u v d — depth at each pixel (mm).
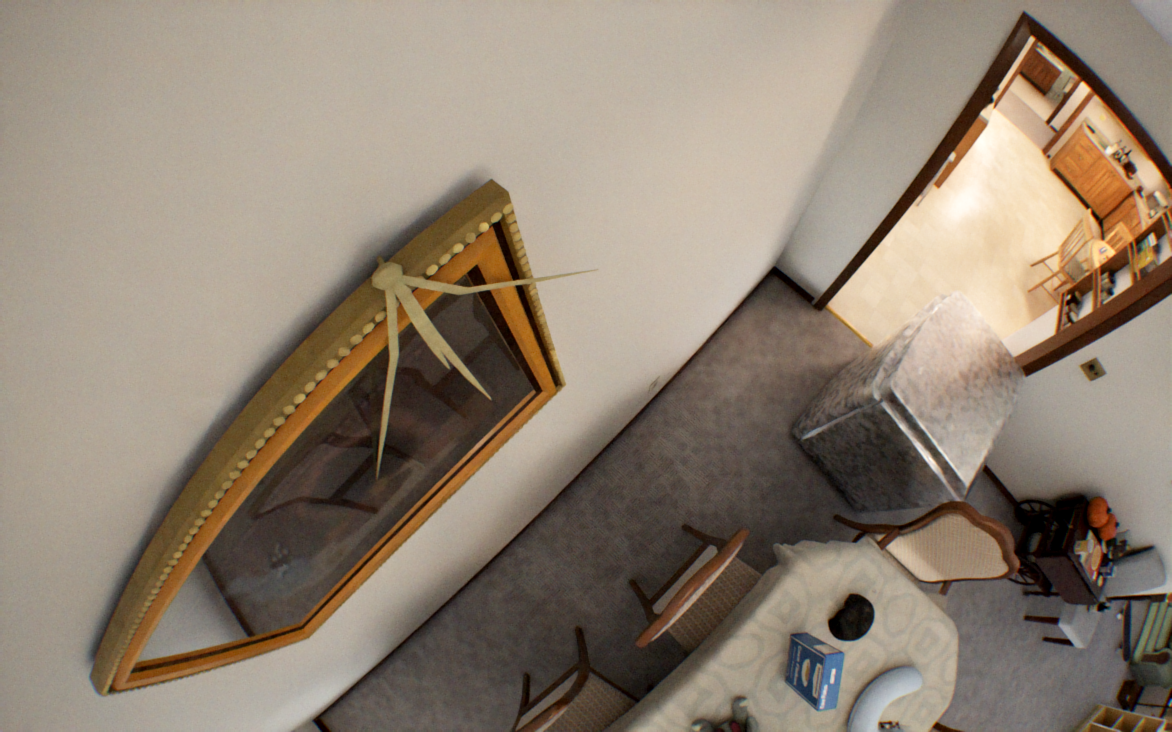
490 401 638
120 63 69
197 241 174
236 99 142
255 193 192
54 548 115
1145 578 896
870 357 1751
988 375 1341
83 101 61
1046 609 1673
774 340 2456
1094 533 1234
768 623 1248
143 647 203
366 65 194
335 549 533
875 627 1207
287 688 842
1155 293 649
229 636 391
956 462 1227
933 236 2766
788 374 2379
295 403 275
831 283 2282
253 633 454
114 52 62
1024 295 2586
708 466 2207
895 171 1461
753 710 1128
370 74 200
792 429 2265
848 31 706
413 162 280
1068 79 3639
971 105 970
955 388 1327
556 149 394
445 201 335
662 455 2233
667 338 1482
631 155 503
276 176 197
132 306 151
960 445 1248
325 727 1589
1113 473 1137
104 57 58
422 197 312
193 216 163
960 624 1762
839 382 1975
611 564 2037
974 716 1474
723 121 617
